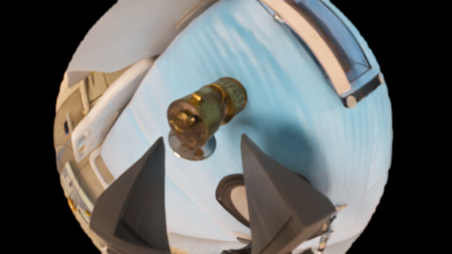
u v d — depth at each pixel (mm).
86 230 319
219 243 692
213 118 129
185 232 748
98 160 845
